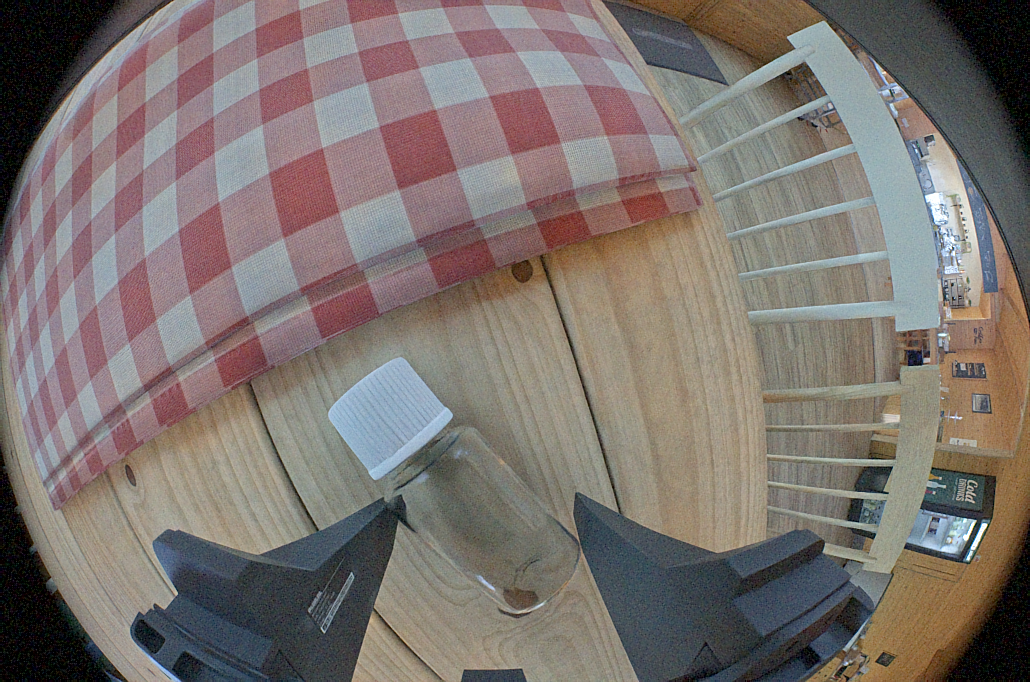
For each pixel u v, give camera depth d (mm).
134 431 67
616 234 142
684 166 136
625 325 143
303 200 90
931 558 989
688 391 156
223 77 65
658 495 150
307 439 102
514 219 121
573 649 137
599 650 143
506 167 109
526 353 129
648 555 67
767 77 280
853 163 2255
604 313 140
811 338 1462
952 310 2709
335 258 97
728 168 1235
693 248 158
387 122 95
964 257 2145
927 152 1870
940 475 1141
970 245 1859
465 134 102
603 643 143
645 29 1125
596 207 132
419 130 98
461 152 103
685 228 157
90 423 51
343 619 56
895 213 217
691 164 138
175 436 80
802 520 1540
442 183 104
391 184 99
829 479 1673
